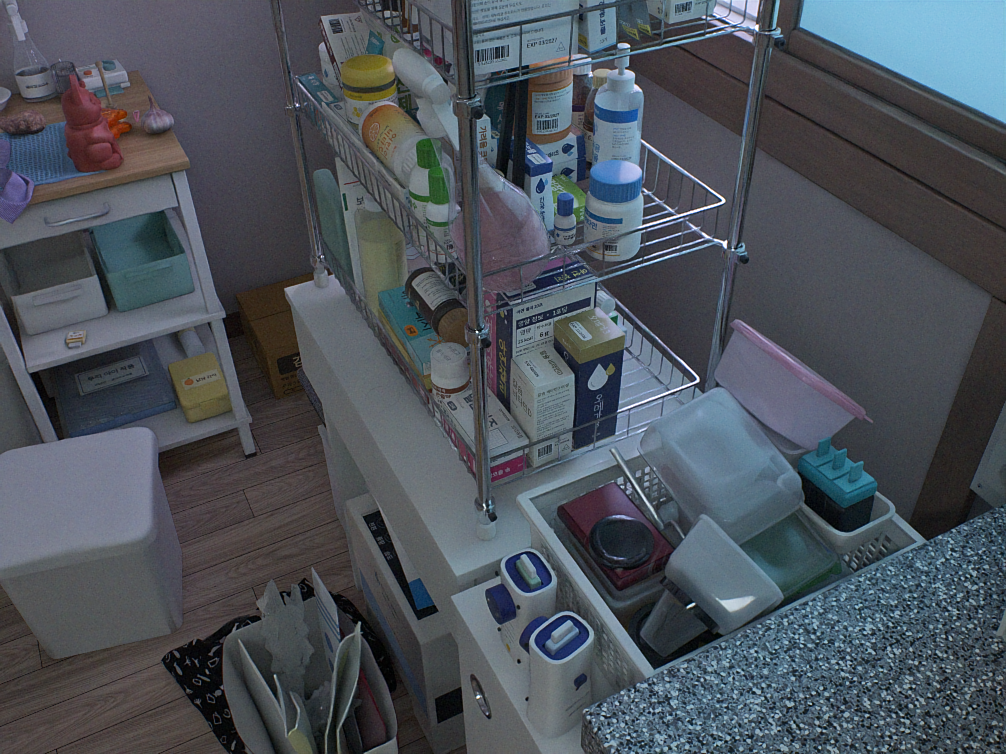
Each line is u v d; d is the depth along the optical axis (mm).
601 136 1026
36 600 1662
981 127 972
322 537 1996
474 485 1121
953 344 1082
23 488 1667
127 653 1787
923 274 1091
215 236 2344
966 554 852
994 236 965
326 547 1976
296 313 1407
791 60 1160
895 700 743
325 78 1209
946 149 989
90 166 1666
